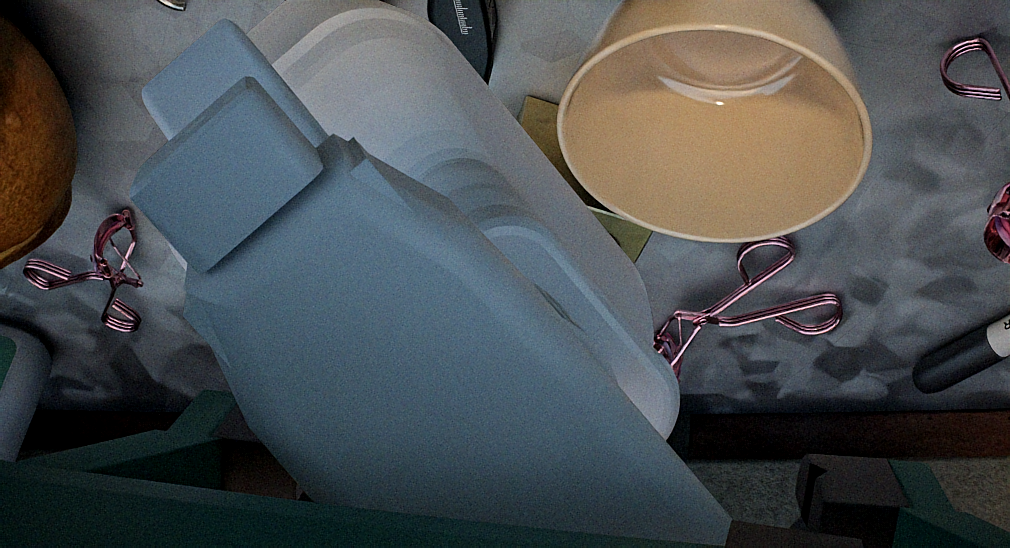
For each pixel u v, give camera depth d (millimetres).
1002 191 466
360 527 108
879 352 706
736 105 567
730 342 719
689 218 552
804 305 674
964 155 587
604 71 541
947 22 532
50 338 825
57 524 103
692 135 566
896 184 608
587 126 536
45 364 818
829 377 730
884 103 572
